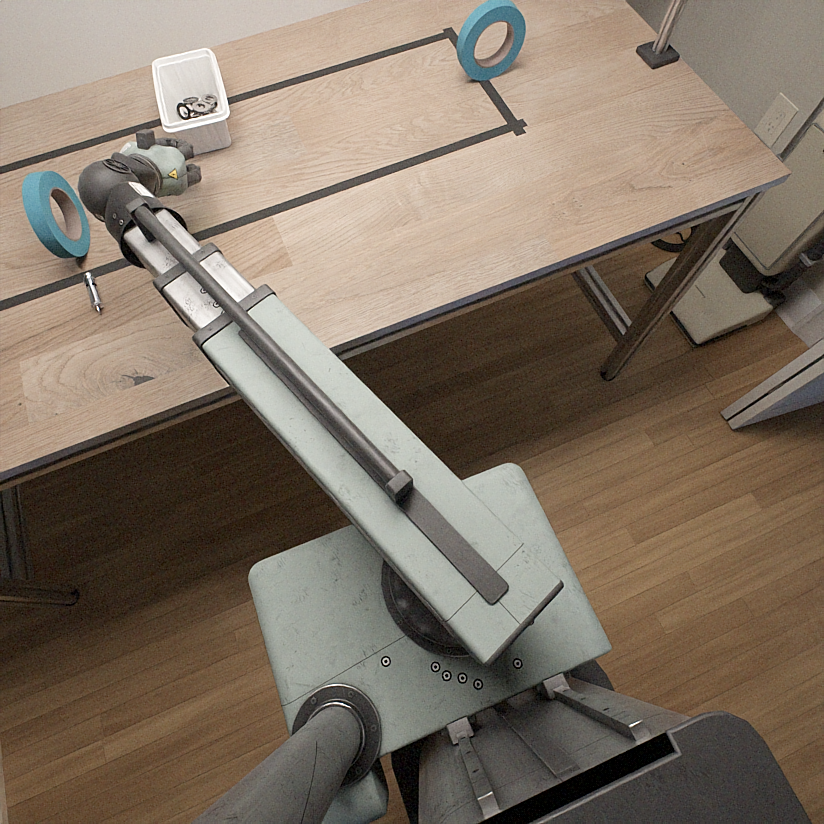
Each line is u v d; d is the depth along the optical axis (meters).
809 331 1.647
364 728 0.507
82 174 0.627
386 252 0.855
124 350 0.797
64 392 0.772
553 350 1.694
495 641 0.405
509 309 1.758
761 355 1.667
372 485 0.456
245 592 1.432
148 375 0.779
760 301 1.643
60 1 0.911
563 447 1.567
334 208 0.894
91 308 0.828
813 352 1.211
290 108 0.991
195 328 0.536
